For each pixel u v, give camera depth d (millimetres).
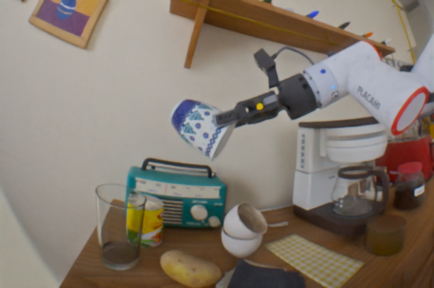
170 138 425
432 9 1779
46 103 288
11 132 169
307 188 359
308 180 372
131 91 444
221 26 662
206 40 629
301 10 907
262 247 190
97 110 368
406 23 1570
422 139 407
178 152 412
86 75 397
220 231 246
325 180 381
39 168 175
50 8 399
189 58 539
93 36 459
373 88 212
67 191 189
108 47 469
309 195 342
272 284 81
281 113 601
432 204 167
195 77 550
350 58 284
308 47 765
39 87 294
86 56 422
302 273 103
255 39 714
